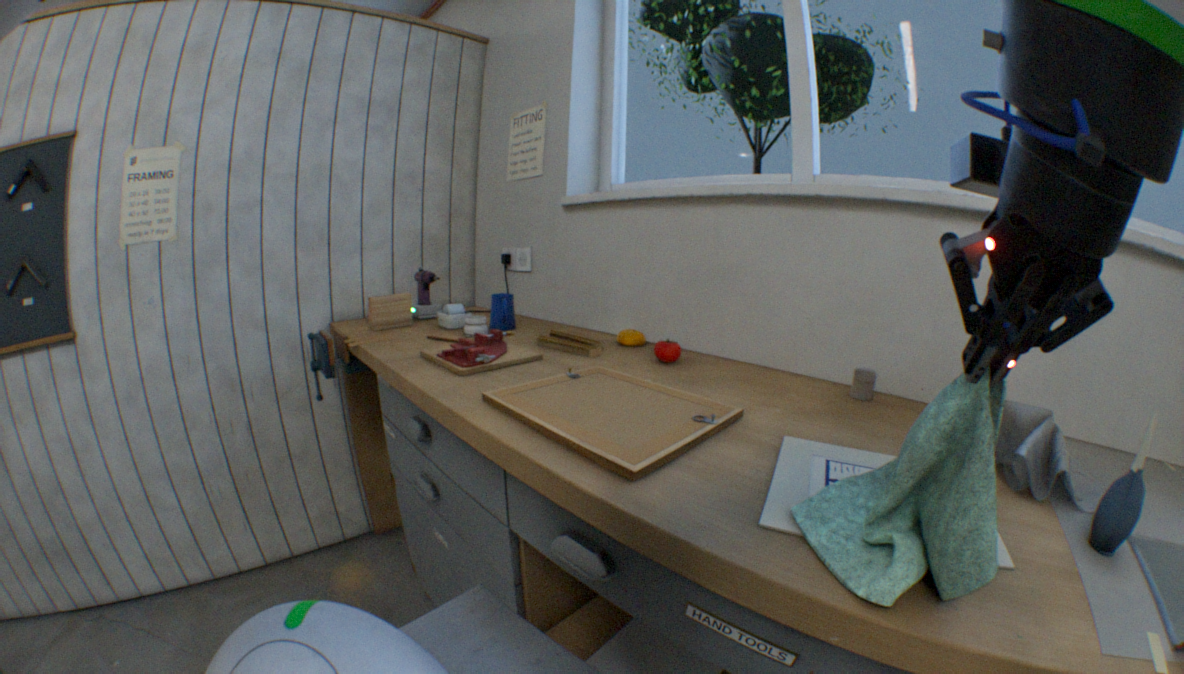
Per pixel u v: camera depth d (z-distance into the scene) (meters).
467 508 0.670
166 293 0.770
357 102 1.099
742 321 0.874
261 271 1.007
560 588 0.683
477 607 0.383
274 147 0.938
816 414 0.569
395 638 0.120
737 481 0.391
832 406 0.601
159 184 0.675
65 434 0.492
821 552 0.265
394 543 1.391
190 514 0.863
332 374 0.988
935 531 0.197
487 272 1.560
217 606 0.809
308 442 1.209
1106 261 0.301
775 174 0.884
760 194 0.769
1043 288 0.124
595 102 1.200
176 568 0.794
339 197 1.152
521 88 1.275
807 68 0.754
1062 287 0.110
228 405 0.975
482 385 0.667
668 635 0.375
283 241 1.043
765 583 0.252
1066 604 0.123
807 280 0.755
